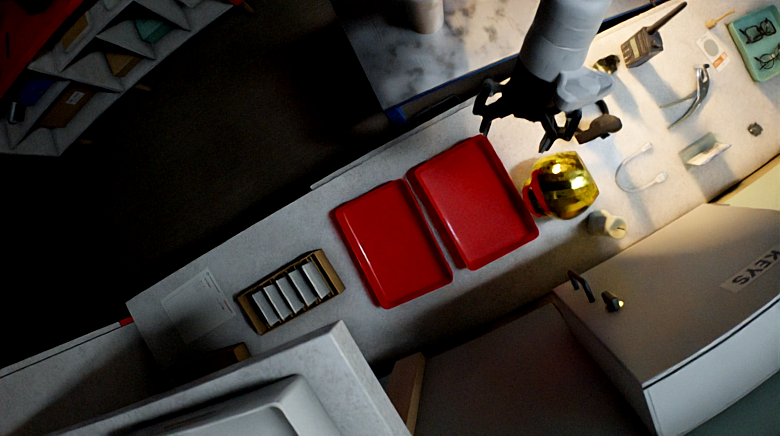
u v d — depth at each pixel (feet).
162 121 6.424
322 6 5.762
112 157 6.699
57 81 4.637
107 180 6.760
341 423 0.990
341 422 0.990
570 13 1.076
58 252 7.201
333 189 2.894
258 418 1.022
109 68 5.419
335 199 2.897
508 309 2.734
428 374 2.282
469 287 2.773
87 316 7.162
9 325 7.910
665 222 2.477
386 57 3.253
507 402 1.563
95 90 5.638
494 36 3.077
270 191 6.133
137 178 6.609
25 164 7.276
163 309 3.268
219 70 6.152
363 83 5.746
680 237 1.525
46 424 2.150
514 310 2.761
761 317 0.777
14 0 3.511
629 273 1.526
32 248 7.400
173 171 6.445
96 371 2.854
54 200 7.118
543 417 1.327
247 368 1.027
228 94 6.150
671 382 0.839
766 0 2.104
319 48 5.823
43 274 7.377
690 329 0.929
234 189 6.246
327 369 0.983
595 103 2.513
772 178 1.870
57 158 7.023
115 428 1.165
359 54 3.292
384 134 5.750
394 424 1.012
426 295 2.832
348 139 5.850
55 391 2.382
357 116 5.800
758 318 0.779
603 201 2.557
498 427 1.419
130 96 6.531
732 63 2.258
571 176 2.166
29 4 3.236
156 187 6.538
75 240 7.056
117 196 6.733
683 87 2.369
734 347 0.798
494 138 2.664
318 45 5.822
